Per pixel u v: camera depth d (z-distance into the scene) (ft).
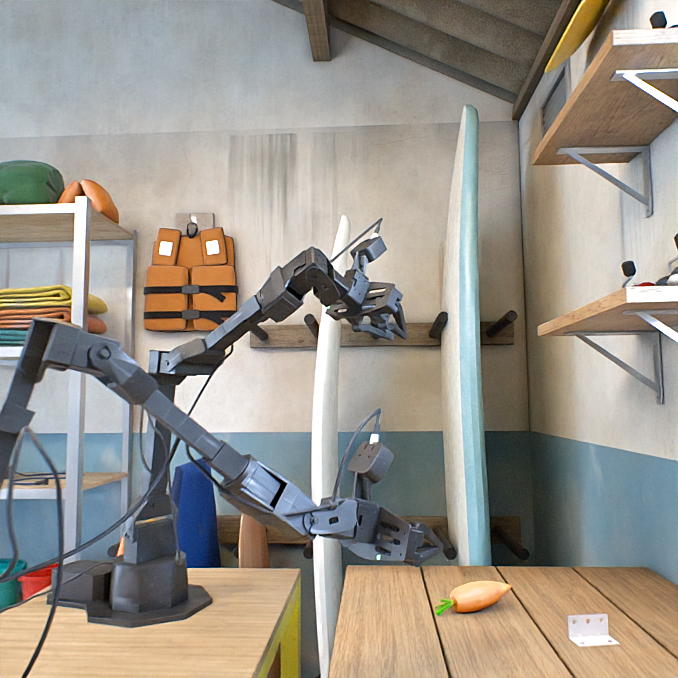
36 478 6.605
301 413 7.115
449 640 2.771
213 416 7.172
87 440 7.232
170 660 2.763
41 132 7.629
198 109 7.537
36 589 5.992
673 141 3.557
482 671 2.454
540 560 6.582
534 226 6.644
